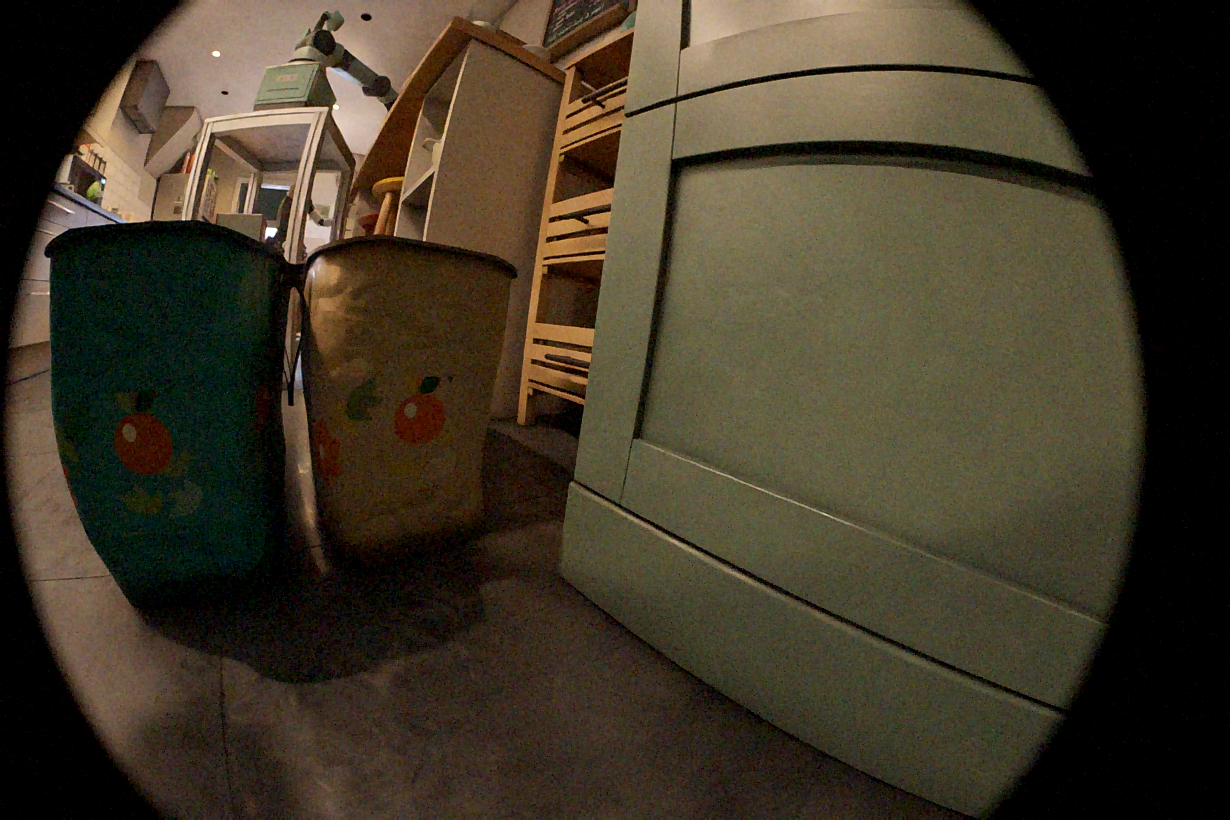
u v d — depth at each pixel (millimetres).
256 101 528
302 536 277
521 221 707
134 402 111
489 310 284
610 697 186
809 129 122
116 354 95
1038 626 53
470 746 139
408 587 256
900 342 118
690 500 203
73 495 75
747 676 172
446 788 111
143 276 97
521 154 648
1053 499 60
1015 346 74
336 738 118
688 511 204
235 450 175
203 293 131
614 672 207
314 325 214
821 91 110
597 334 249
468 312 271
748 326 176
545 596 278
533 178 689
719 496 189
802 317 153
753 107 140
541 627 242
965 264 87
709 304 192
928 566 103
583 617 259
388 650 190
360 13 1124
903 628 108
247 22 766
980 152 62
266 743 94
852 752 112
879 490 129
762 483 176
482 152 591
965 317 92
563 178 660
